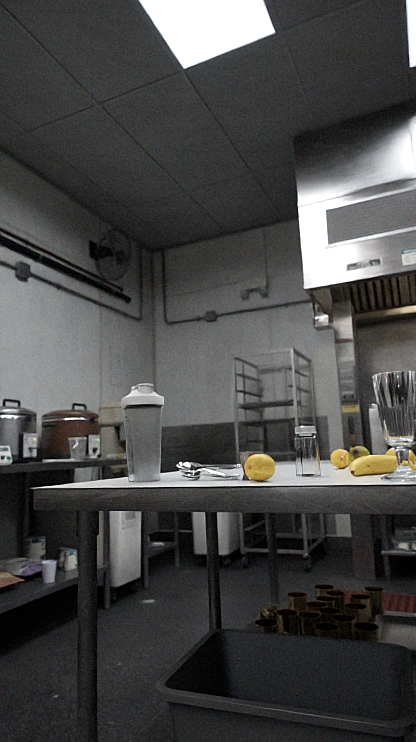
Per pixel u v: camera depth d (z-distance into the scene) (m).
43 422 3.295
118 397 4.558
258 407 4.171
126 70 2.869
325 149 3.422
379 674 1.213
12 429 2.701
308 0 2.470
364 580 3.353
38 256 3.705
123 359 4.701
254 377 4.742
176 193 4.248
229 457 4.734
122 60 2.795
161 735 1.190
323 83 3.036
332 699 1.236
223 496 0.856
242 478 1.000
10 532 3.252
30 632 2.619
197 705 1.003
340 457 1.272
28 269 3.600
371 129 3.305
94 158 3.700
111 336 4.558
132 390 1.146
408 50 2.798
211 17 2.535
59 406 3.814
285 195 4.363
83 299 4.232
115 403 4.091
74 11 2.475
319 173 3.417
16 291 3.528
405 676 1.059
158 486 0.916
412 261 3.080
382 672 1.212
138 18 2.530
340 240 3.284
